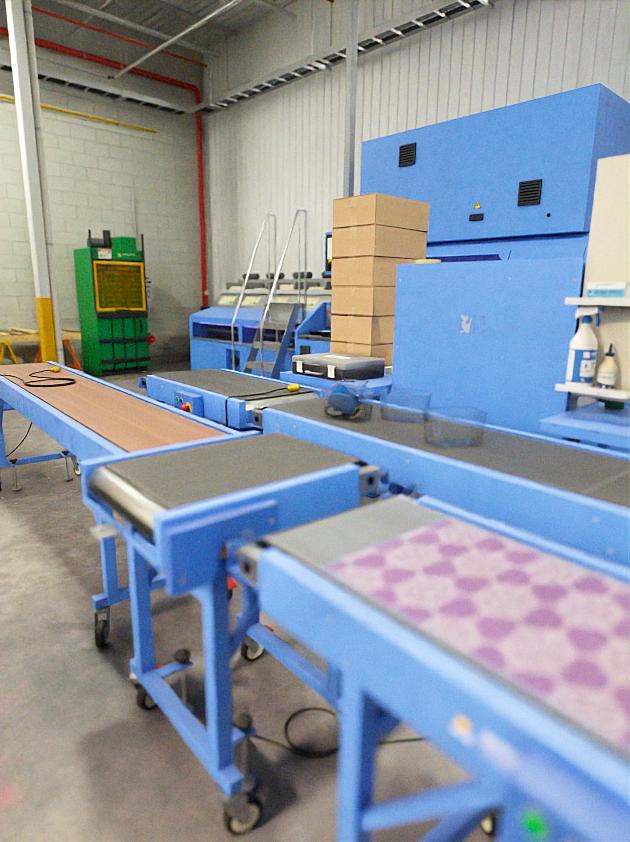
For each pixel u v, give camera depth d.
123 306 8.700
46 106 8.257
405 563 1.024
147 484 1.314
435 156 4.606
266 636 1.853
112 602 2.098
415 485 1.633
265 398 2.510
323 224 8.360
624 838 0.525
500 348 2.189
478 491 1.464
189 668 1.976
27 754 1.603
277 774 1.545
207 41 9.423
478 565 1.019
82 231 8.989
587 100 3.720
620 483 1.385
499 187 4.250
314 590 0.927
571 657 0.763
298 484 1.324
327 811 1.436
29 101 6.843
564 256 3.899
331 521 1.210
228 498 1.219
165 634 2.170
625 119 4.029
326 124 8.022
